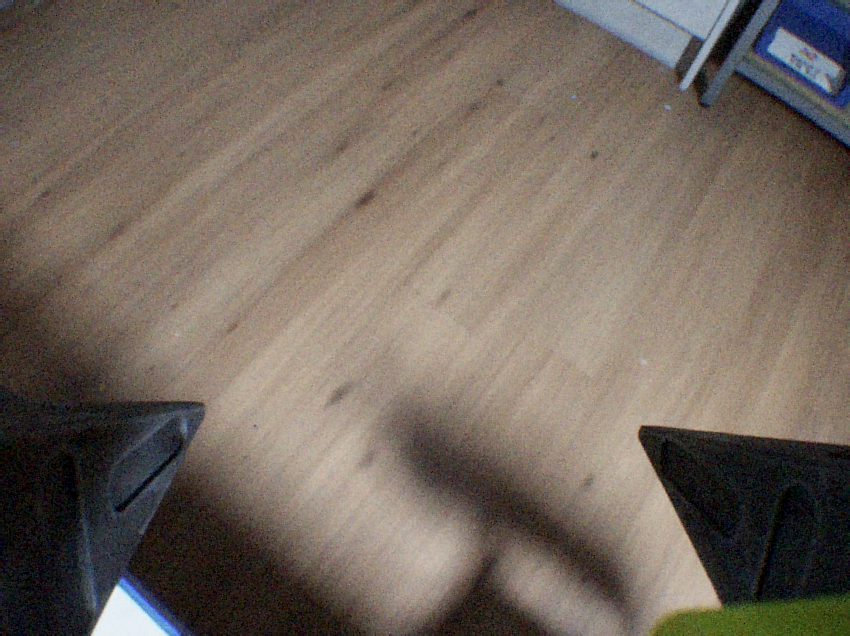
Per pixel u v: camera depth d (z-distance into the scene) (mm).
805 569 55
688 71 1307
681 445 87
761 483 65
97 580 62
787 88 1158
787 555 59
